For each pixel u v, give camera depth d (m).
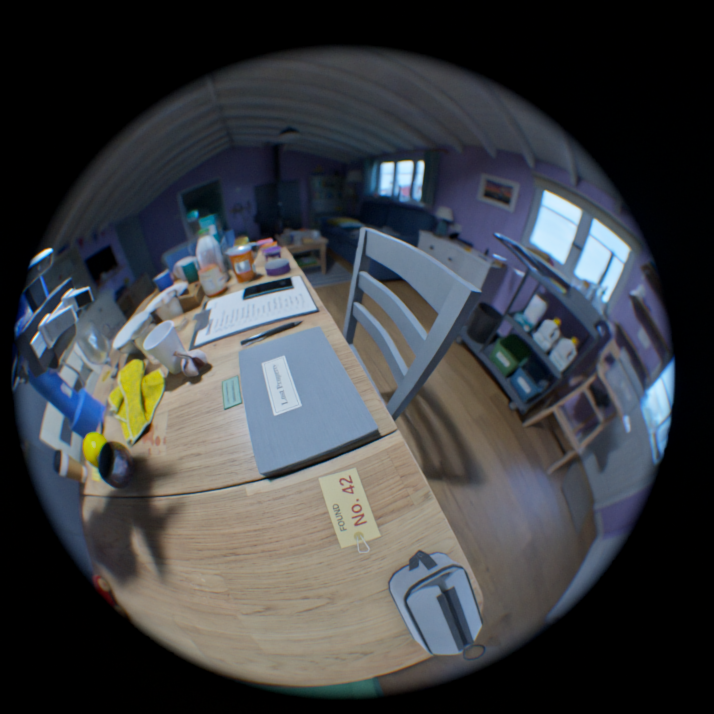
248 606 0.082
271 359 0.299
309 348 0.315
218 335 0.360
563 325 0.782
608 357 0.391
